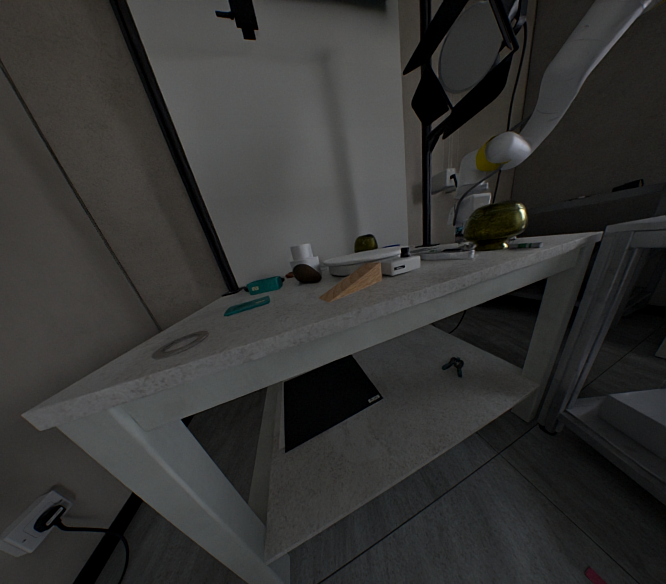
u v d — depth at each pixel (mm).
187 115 636
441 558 374
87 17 542
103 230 699
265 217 813
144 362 184
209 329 252
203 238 820
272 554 313
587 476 442
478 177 487
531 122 417
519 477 468
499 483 465
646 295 853
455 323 1277
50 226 546
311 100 747
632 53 812
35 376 436
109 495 509
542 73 1091
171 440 207
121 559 456
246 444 710
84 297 589
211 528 240
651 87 794
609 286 361
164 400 177
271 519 358
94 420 155
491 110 1138
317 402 615
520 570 340
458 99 1041
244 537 280
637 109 841
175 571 422
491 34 382
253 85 672
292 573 392
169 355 185
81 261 607
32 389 425
